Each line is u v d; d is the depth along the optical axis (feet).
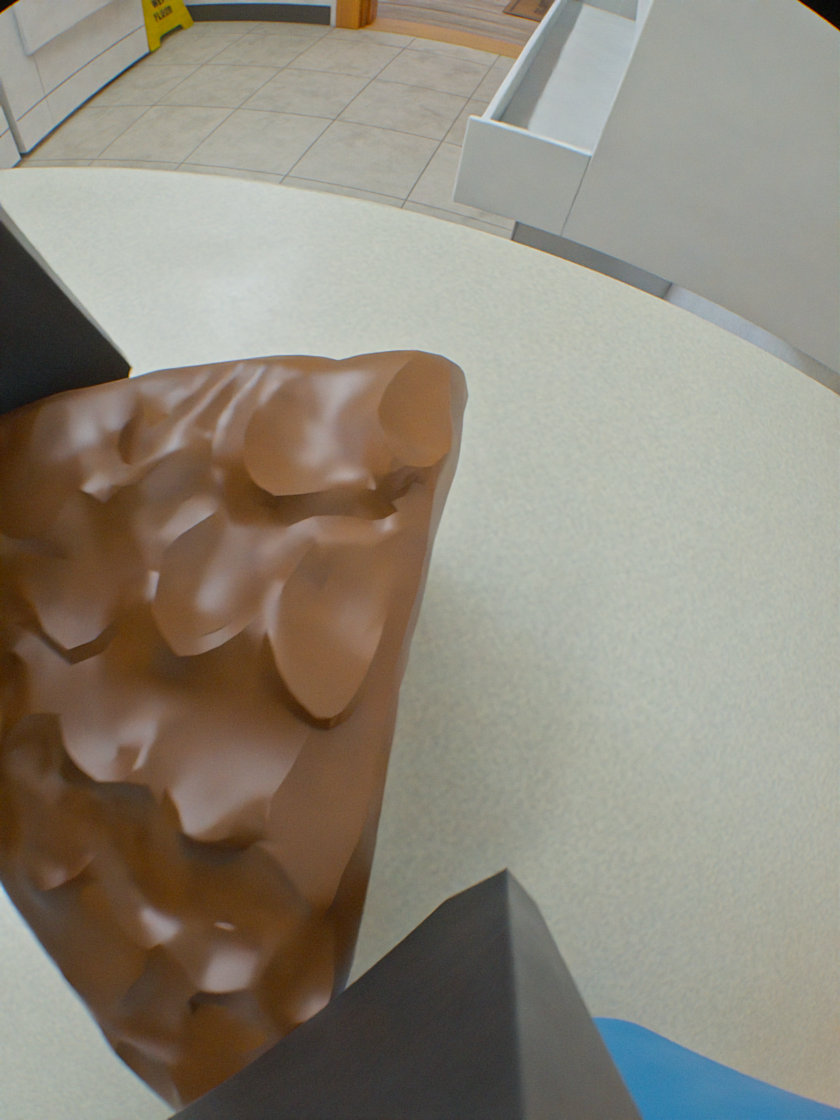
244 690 0.191
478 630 0.424
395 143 4.415
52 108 4.053
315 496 0.206
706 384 0.503
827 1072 0.333
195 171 4.166
